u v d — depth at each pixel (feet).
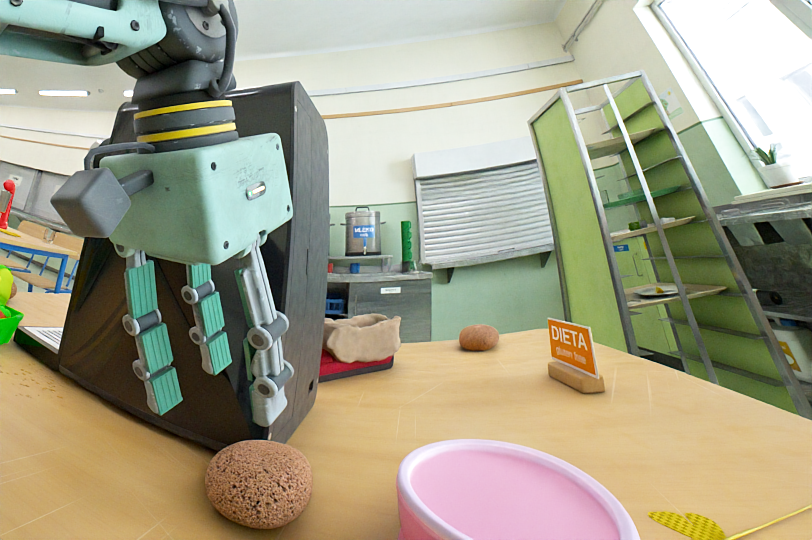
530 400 0.495
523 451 0.240
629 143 2.223
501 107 7.865
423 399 0.723
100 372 0.826
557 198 2.963
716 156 2.204
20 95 21.866
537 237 5.156
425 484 0.251
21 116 23.123
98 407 0.718
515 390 0.585
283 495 0.296
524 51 8.411
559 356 0.607
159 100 0.622
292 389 0.690
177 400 0.455
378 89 10.043
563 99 3.078
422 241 6.647
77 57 0.652
